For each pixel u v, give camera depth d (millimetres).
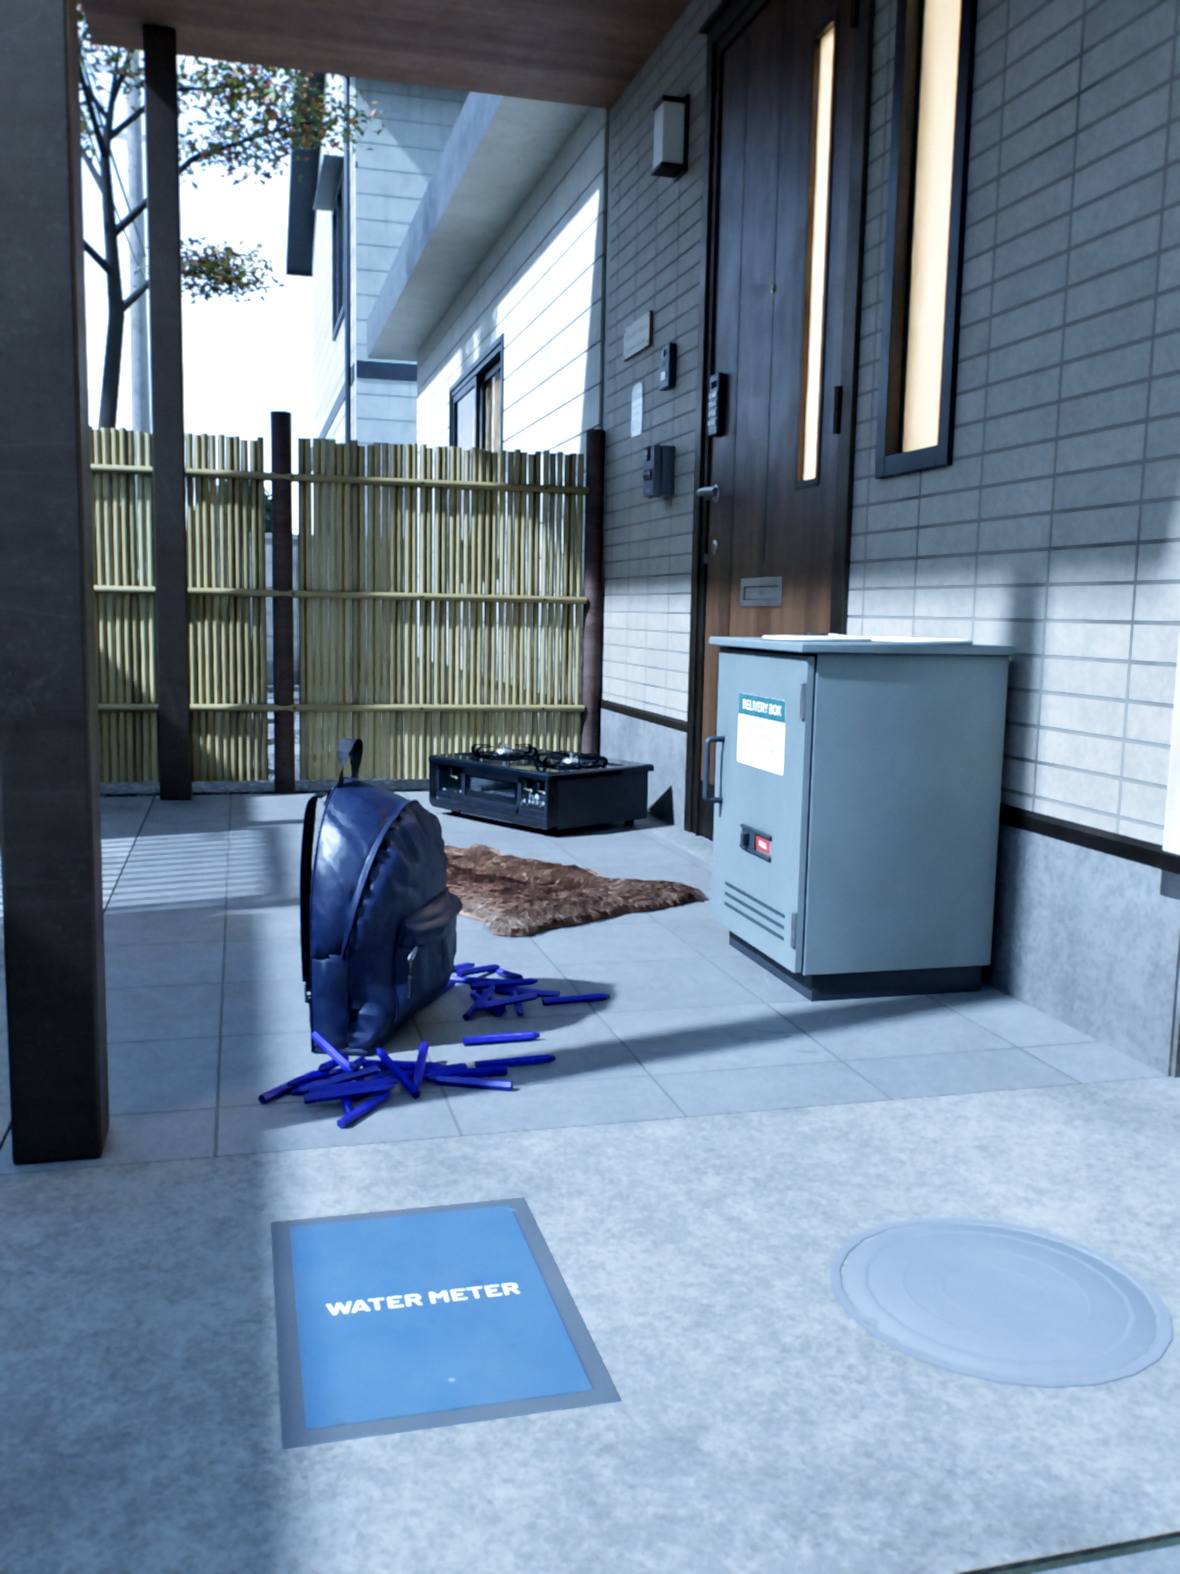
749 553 3519
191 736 4602
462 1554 927
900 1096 1833
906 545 2681
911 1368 1169
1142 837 1990
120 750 4541
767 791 2349
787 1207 1482
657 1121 1724
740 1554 933
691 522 3951
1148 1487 1015
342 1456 1032
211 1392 1112
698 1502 987
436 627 4770
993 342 2363
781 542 3311
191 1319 1224
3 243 1418
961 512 2476
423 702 4792
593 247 4924
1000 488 2348
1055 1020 2196
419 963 1968
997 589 2362
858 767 2227
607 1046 2018
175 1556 920
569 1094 1814
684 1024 2133
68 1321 1217
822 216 3086
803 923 2241
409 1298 1265
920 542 2626
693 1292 1292
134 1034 2028
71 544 1475
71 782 1508
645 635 4415
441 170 6304
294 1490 991
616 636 4755
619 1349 1189
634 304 4484
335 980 1926
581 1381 1135
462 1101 1780
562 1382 1133
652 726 4341
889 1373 1160
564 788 3865
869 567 2840
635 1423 1081
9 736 1484
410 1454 1036
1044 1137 1698
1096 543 2087
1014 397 2302
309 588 4636
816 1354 1188
